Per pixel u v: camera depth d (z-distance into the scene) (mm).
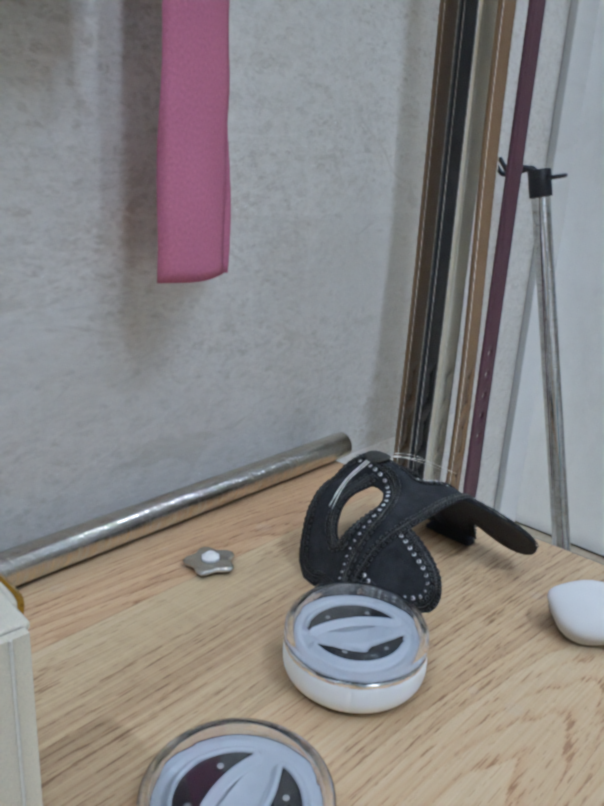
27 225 461
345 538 493
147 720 375
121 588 487
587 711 399
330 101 631
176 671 412
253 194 593
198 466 626
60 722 371
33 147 451
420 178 757
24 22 428
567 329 2124
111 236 507
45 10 435
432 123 675
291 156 614
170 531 564
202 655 426
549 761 364
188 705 387
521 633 463
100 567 510
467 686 413
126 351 541
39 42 437
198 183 459
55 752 352
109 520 526
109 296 518
